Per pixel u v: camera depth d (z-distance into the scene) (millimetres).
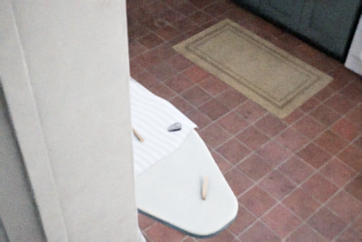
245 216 2390
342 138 2790
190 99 2986
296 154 2691
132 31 3480
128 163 809
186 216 1317
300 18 3292
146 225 2335
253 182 2542
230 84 3091
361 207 2450
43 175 662
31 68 564
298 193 2500
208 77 3146
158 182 1396
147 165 1438
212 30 3507
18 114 572
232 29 3524
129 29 3497
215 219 1313
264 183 2539
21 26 524
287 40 3463
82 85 635
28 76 567
